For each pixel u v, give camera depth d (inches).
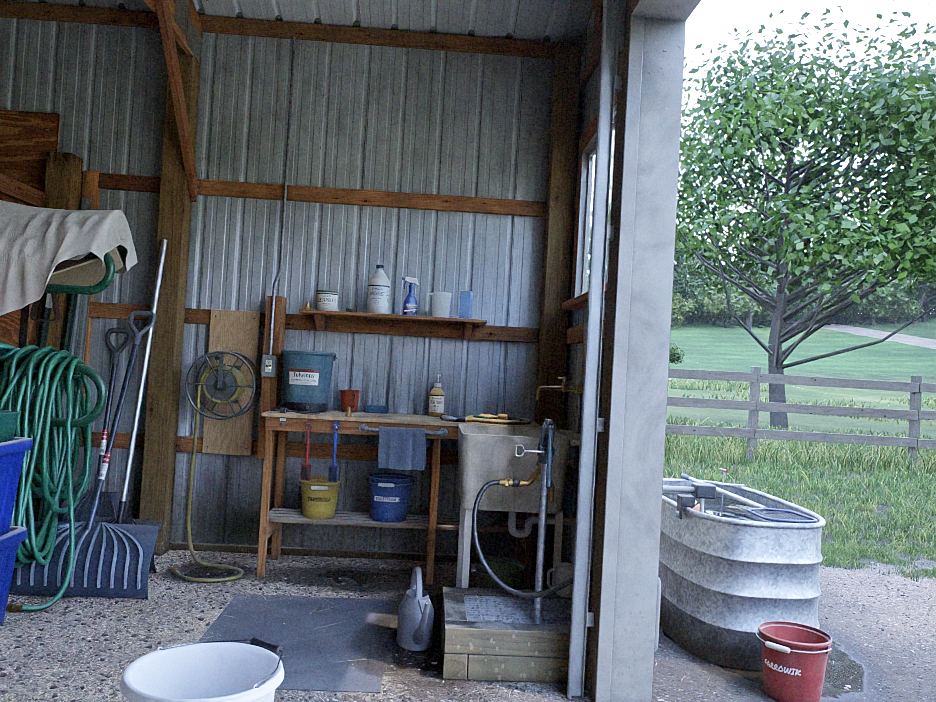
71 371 143.54
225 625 131.41
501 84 186.16
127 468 162.80
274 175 183.21
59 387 151.24
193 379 182.11
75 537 144.17
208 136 183.31
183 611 137.70
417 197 183.14
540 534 119.47
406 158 184.77
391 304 184.76
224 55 183.29
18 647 116.99
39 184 178.15
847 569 197.29
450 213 185.04
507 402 184.90
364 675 113.76
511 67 186.35
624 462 108.81
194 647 77.47
